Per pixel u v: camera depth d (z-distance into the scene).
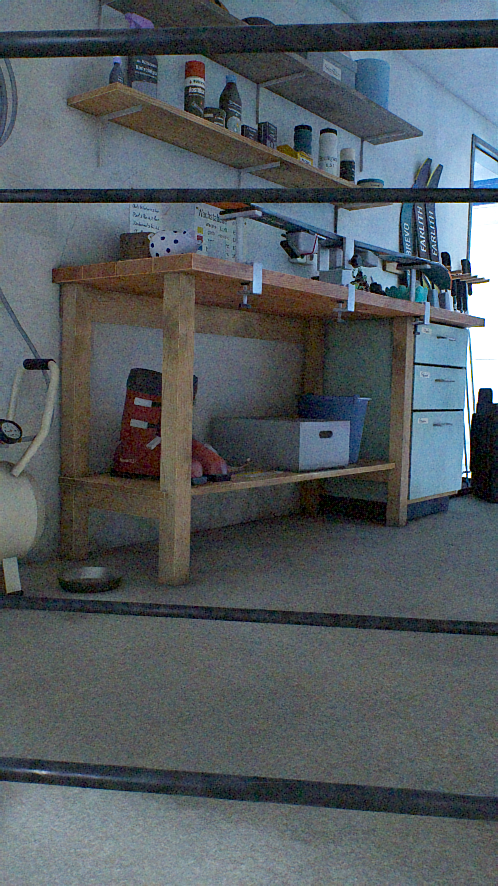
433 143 4.163
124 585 2.069
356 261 2.509
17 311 2.208
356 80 3.282
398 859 0.888
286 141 3.145
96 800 0.997
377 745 1.173
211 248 2.268
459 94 4.314
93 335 2.429
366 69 3.266
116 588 2.036
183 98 2.673
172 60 2.621
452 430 3.394
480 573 2.313
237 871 0.859
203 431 2.861
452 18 3.441
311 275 3.344
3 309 2.172
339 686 1.402
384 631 1.730
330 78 2.920
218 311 2.862
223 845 0.907
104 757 1.113
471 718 1.279
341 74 3.023
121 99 2.235
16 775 0.642
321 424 2.679
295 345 3.283
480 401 3.972
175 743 1.162
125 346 2.536
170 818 0.960
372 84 3.270
